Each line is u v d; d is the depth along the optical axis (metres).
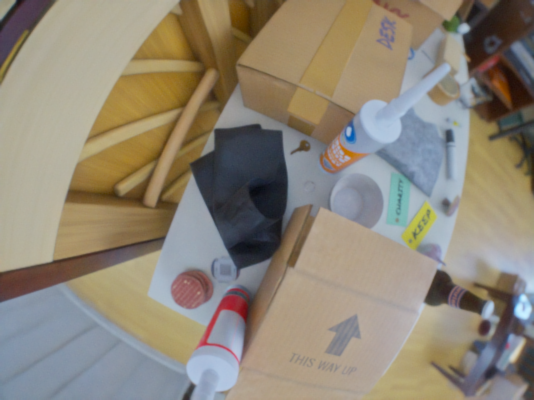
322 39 0.256
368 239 0.219
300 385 0.213
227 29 0.310
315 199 0.382
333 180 0.382
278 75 0.255
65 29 0.081
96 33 0.111
